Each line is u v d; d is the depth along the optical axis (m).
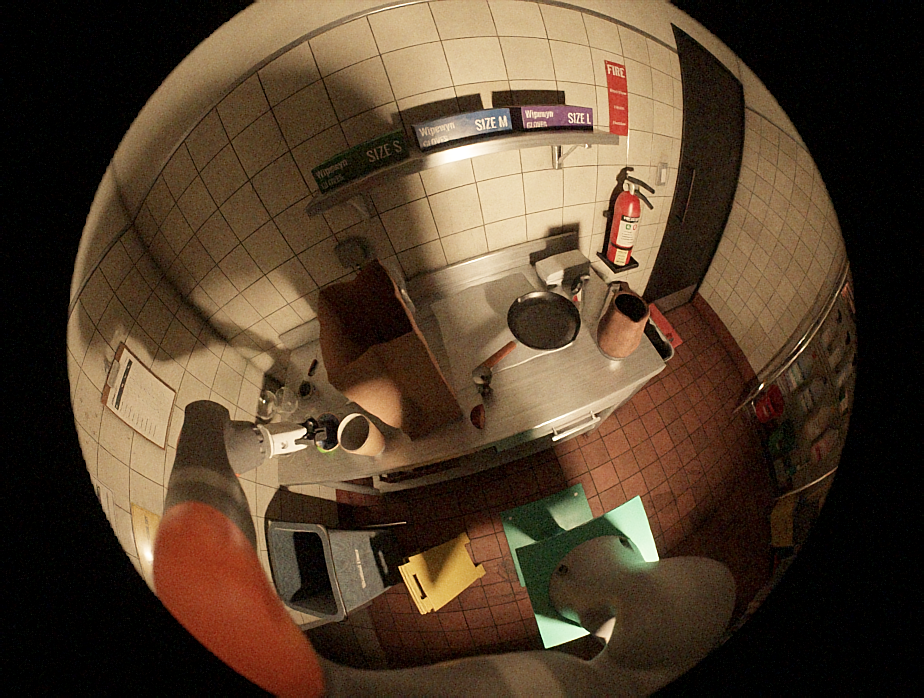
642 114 0.459
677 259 1.138
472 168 0.618
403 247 0.771
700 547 0.610
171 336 0.468
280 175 0.457
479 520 1.155
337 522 1.098
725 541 0.517
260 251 0.600
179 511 0.062
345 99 0.365
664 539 0.773
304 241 0.641
